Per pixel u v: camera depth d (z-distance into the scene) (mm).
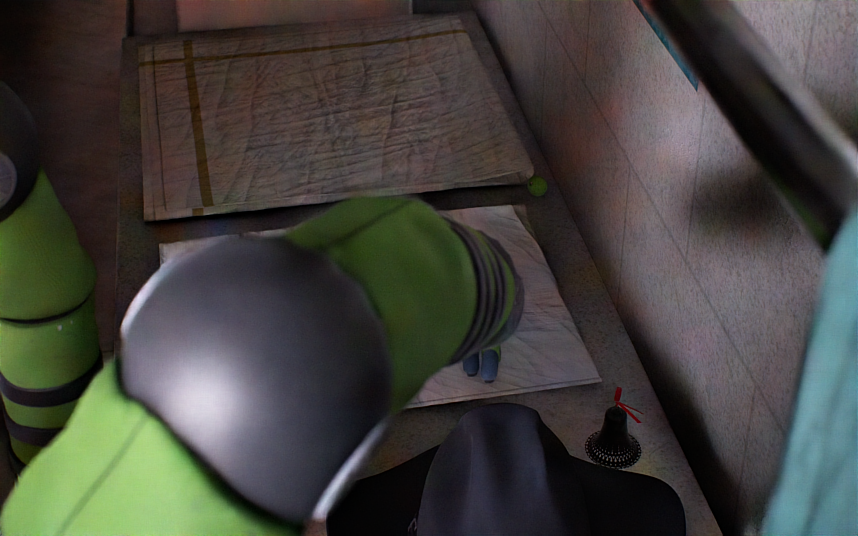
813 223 418
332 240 544
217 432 463
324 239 541
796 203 428
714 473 1437
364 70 2171
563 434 1482
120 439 474
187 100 2091
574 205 1907
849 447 398
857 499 396
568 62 1870
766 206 1236
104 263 3309
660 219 1538
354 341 482
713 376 1413
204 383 463
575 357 1584
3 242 922
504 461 1219
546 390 1542
